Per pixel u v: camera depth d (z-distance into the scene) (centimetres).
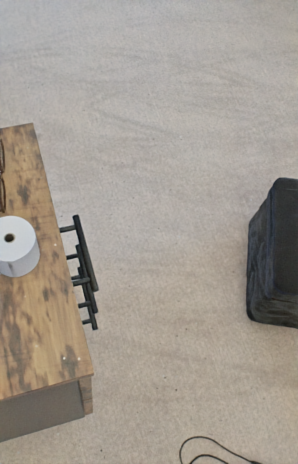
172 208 141.8
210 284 132.4
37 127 150.6
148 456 112.4
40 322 65.6
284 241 112.0
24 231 65.0
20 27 168.6
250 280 128.4
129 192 143.0
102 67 163.6
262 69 169.2
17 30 167.9
